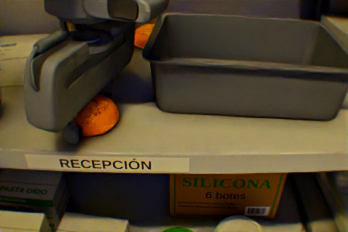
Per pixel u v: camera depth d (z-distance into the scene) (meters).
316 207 0.752
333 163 0.385
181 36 0.564
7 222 0.602
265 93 0.407
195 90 0.415
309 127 0.418
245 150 0.380
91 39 0.351
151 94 0.487
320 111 0.417
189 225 0.741
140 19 0.298
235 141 0.394
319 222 0.713
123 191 0.829
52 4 0.303
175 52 0.577
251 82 0.399
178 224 0.743
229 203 0.727
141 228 0.732
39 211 0.684
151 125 0.421
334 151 0.376
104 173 0.883
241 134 0.406
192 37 0.563
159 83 0.415
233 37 0.556
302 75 0.386
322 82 0.389
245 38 0.555
